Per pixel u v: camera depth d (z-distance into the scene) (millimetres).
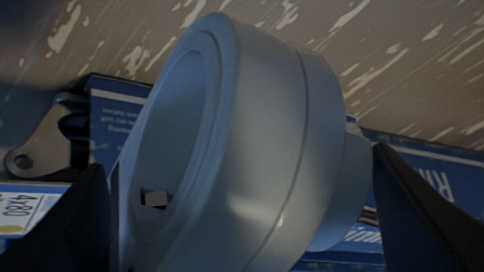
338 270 486
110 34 283
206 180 89
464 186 444
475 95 390
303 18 290
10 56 289
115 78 316
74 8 263
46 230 96
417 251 94
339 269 487
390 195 107
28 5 257
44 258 89
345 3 283
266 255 99
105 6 264
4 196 266
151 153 131
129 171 131
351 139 116
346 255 501
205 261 97
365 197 115
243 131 89
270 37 106
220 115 91
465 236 84
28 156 293
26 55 290
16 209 284
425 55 336
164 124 133
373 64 338
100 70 310
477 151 481
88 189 110
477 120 427
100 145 289
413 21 304
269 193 93
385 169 109
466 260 78
